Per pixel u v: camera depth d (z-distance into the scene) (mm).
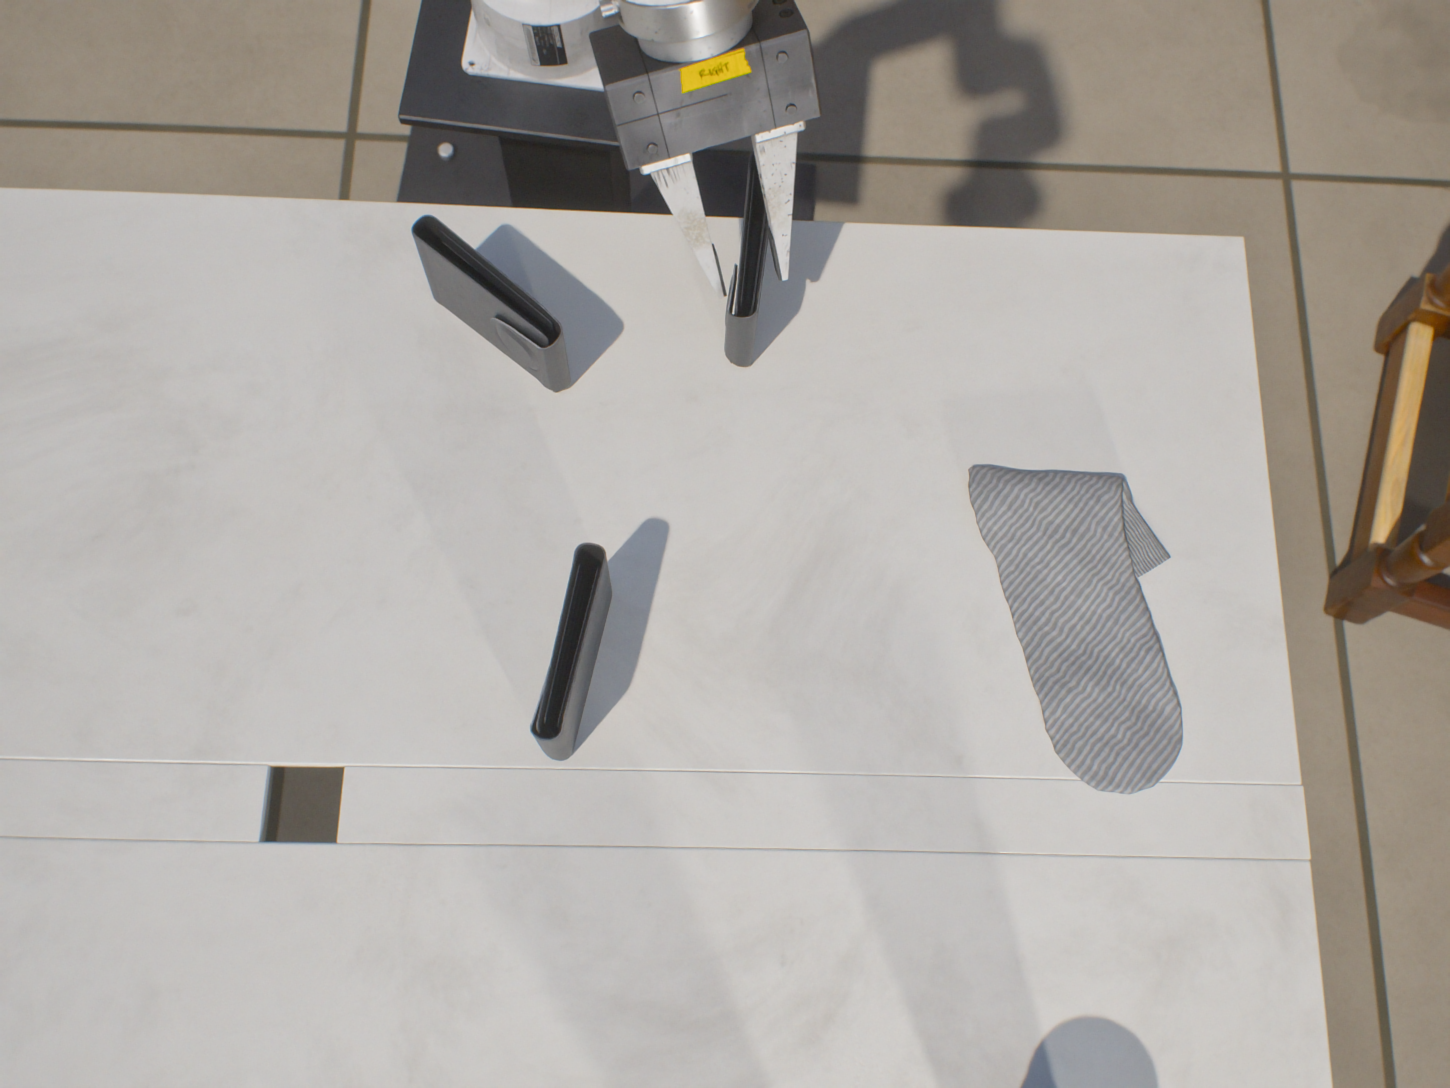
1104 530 897
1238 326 967
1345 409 1744
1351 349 1770
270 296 930
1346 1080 1502
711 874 834
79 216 940
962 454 926
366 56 1813
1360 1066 1507
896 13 1882
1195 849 856
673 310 945
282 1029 794
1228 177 1837
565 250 954
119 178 1739
